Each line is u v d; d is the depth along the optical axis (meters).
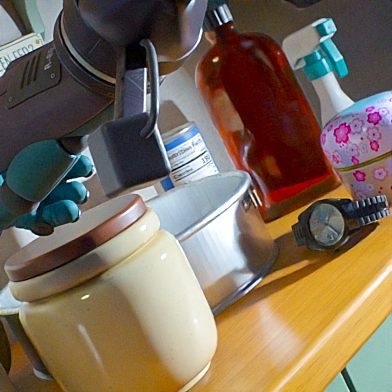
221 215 0.721
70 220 0.515
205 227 0.707
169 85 1.178
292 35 1.060
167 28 0.373
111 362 0.552
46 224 0.516
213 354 0.594
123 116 0.352
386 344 0.631
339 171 0.778
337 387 0.586
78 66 0.413
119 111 0.355
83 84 0.423
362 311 0.592
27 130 0.445
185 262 0.591
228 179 0.846
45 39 1.056
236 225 0.732
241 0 1.313
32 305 0.569
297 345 0.565
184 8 0.370
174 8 0.364
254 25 1.321
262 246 0.755
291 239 0.806
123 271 0.552
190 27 0.388
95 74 0.413
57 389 0.713
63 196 0.526
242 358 0.589
